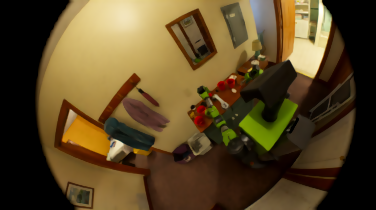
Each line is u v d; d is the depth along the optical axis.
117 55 0.554
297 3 0.991
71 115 1.514
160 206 1.086
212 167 1.290
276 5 0.763
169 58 0.801
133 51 0.611
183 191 1.188
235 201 0.784
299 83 1.206
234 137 0.444
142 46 0.628
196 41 0.811
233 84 1.033
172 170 1.563
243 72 1.182
